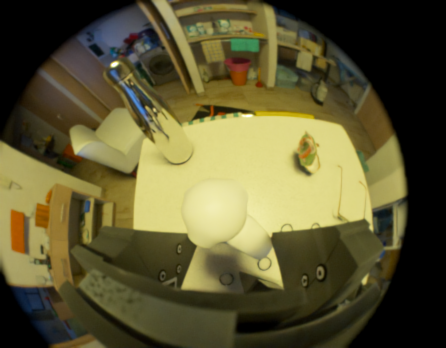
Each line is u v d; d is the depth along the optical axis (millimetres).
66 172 2310
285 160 239
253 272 211
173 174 303
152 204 300
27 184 370
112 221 1246
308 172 218
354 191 163
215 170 277
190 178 288
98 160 707
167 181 303
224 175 269
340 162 190
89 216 952
